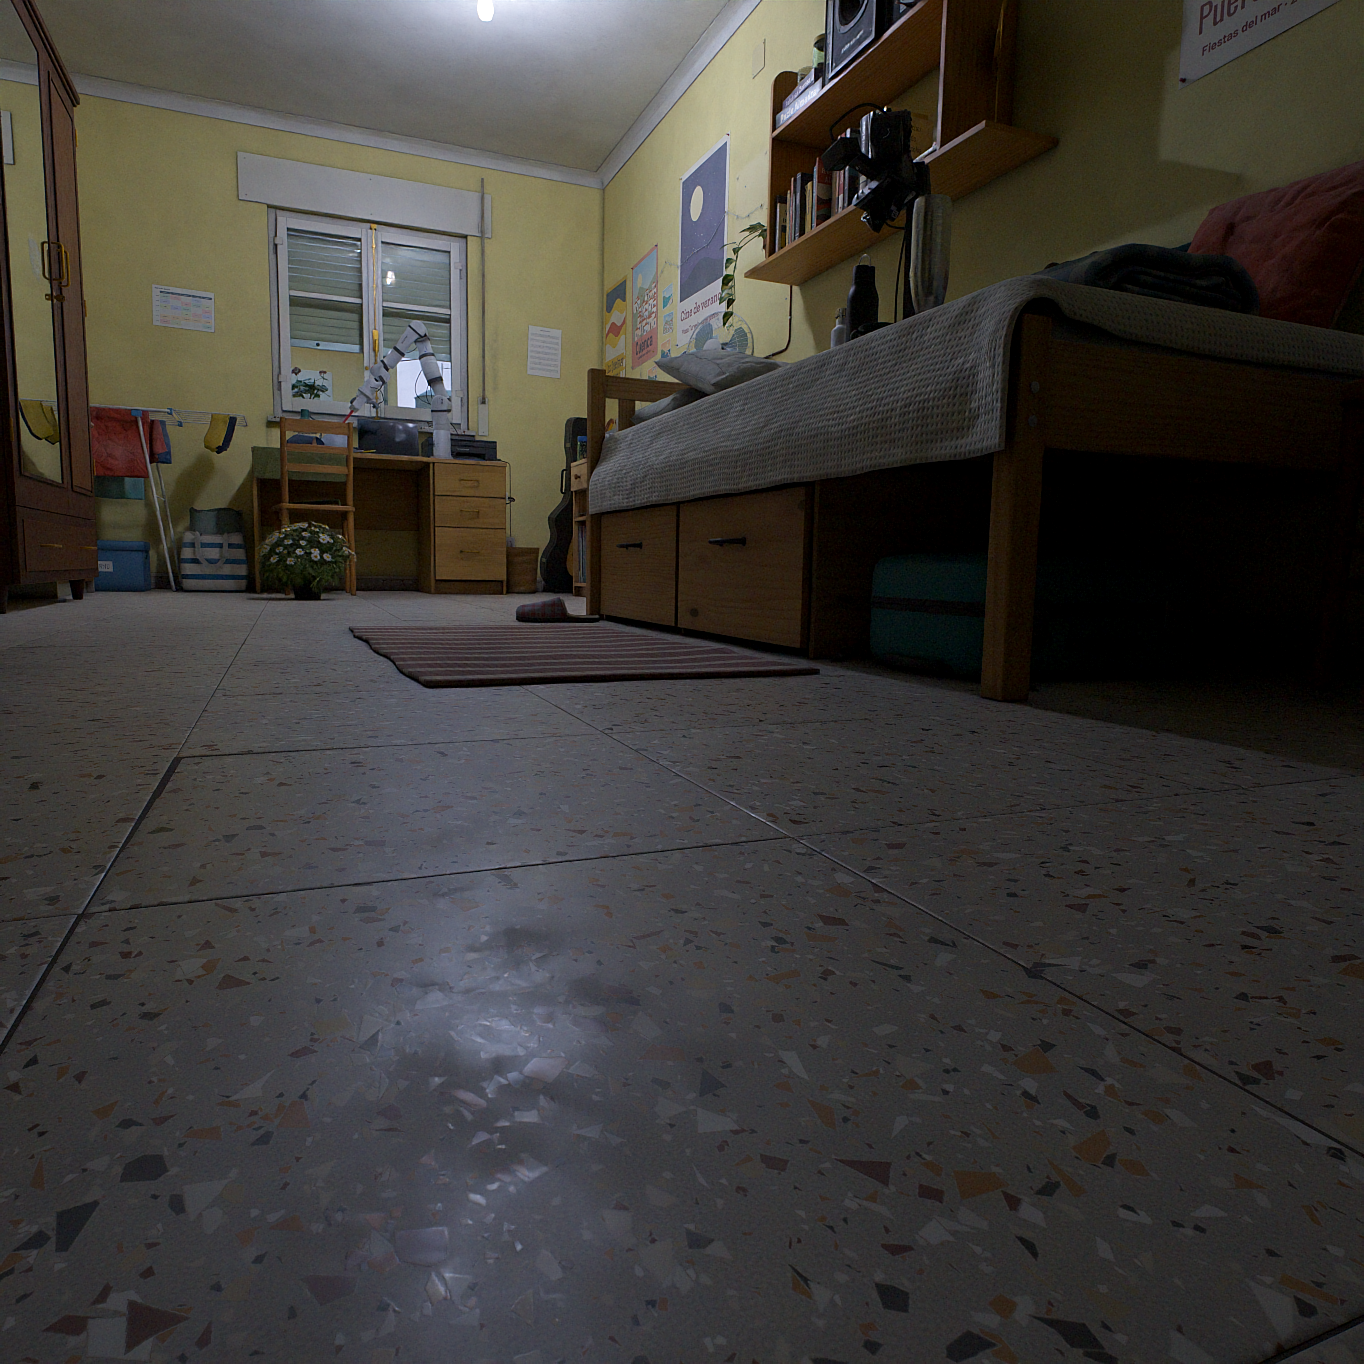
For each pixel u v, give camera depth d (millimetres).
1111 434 1305
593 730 996
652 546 2580
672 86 4693
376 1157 276
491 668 1503
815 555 1815
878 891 513
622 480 2683
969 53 2495
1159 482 2095
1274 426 1431
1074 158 2374
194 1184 262
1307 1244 247
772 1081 321
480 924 455
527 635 2213
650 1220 251
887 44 2737
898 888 519
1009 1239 247
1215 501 2038
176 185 4976
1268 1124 301
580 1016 364
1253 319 1457
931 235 1698
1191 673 1703
